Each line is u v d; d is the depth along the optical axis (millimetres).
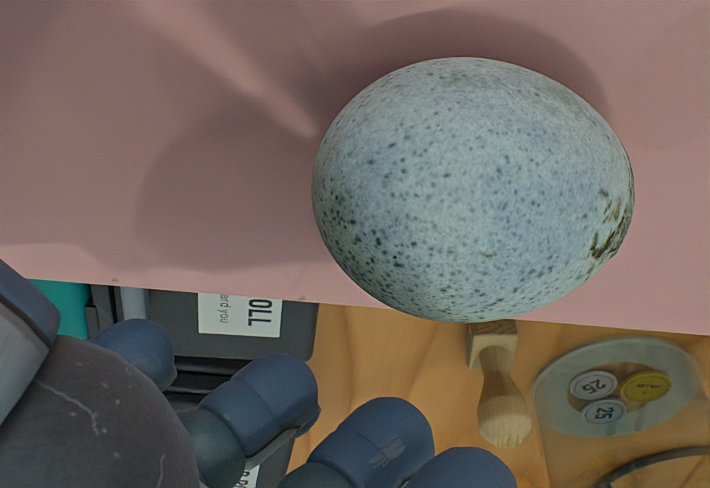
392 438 124
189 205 165
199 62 143
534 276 120
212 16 137
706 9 136
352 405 474
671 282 180
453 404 473
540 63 143
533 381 451
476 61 125
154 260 176
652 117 150
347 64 143
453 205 114
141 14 137
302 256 175
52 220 168
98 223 169
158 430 50
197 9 136
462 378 456
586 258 123
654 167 158
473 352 415
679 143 155
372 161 117
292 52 141
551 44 140
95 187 162
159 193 163
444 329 428
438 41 140
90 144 155
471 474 107
